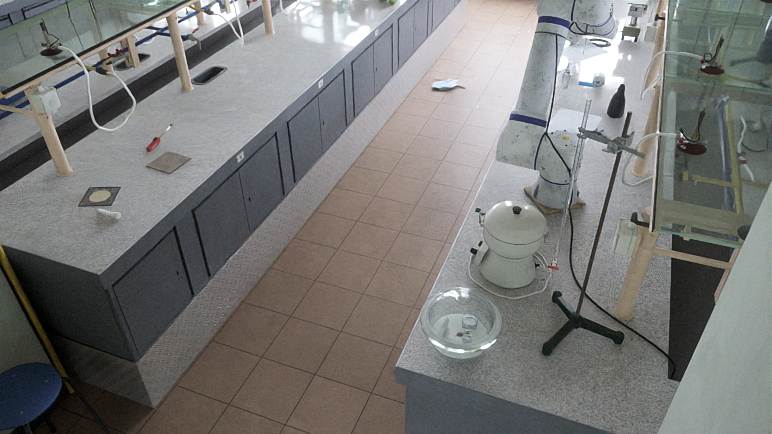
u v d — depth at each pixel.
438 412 2.025
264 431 2.735
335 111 4.030
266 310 3.330
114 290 2.413
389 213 4.022
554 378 1.884
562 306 2.073
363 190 4.236
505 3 7.362
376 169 4.449
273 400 2.866
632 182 2.735
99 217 2.560
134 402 2.863
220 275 3.129
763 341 0.944
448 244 3.764
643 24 4.312
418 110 5.177
